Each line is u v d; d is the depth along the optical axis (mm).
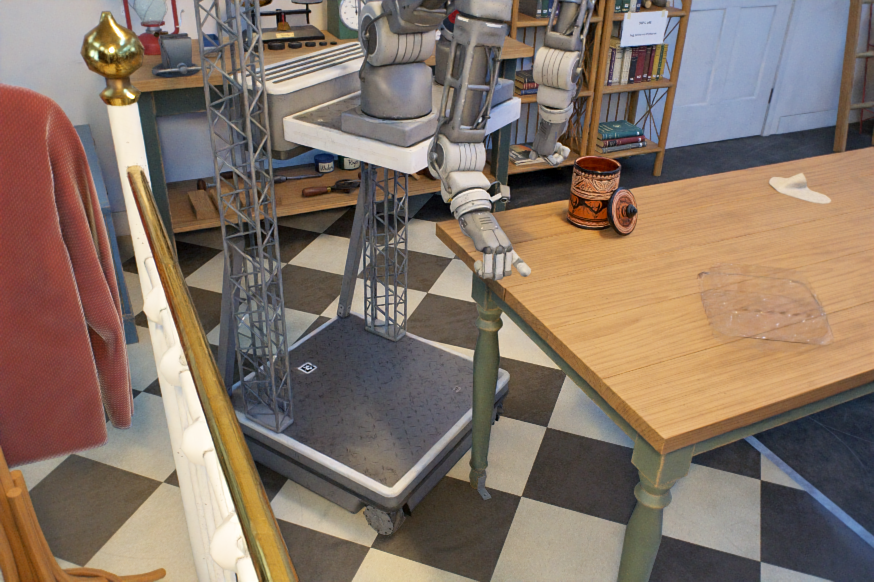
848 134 4830
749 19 4280
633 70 3770
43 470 2100
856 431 2343
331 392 2141
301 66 1735
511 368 2574
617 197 1694
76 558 1850
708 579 1852
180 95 2692
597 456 2216
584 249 1660
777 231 1768
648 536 1385
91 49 755
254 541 396
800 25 4457
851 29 4281
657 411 1192
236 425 473
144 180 797
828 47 4639
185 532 1930
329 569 1847
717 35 4245
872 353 1347
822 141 4695
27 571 1365
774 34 4407
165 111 2696
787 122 4775
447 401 2122
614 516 2019
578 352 1324
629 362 1303
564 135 4039
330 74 1695
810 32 4517
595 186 1689
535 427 2318
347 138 1524
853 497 2101
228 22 1560
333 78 1711
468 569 1859
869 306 1487
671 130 4417
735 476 2160
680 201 1901
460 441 2060
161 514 1979
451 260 3220
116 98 786
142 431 2250
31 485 2051
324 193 3226
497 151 3363
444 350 2333
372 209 2186
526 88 3561
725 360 1316
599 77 3656
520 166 3731
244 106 1553
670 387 1246
